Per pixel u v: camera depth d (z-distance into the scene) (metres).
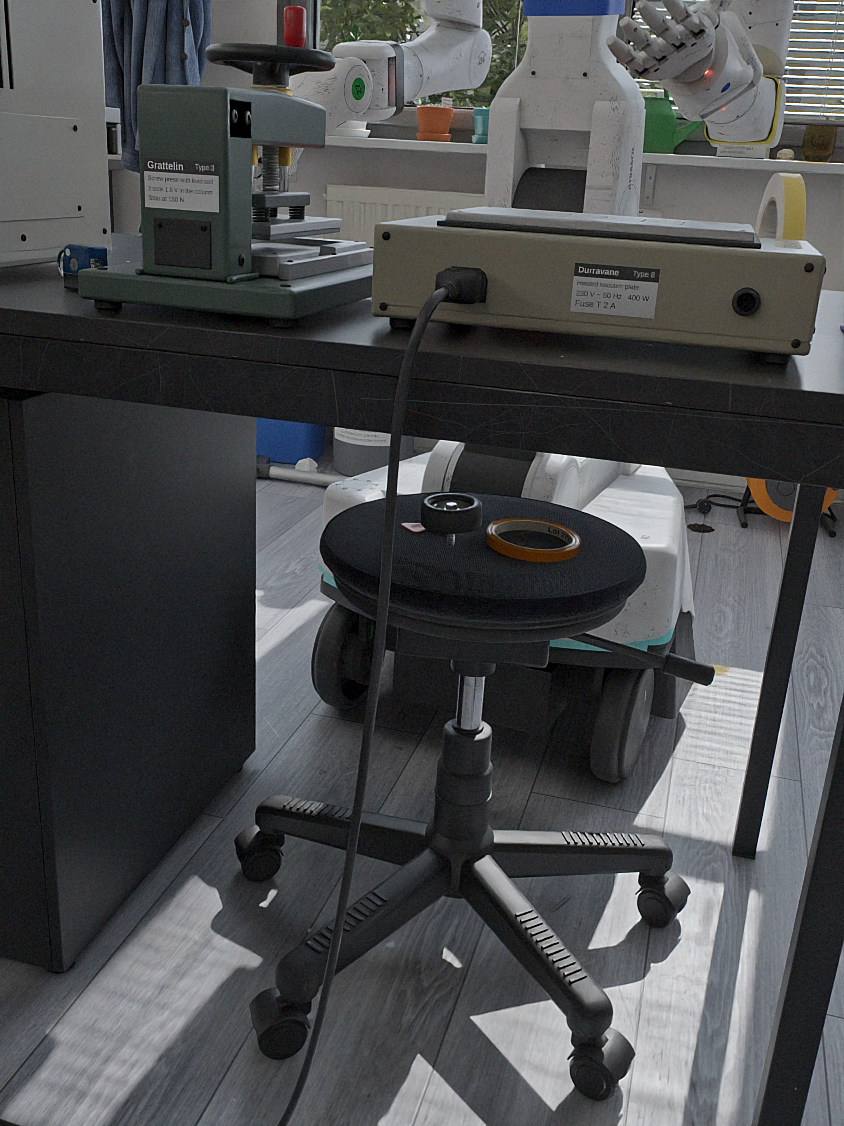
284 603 2.192
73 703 1.101
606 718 1.524
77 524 1.060
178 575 1.285
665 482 1.786
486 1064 1.101
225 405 0.752
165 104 0.721
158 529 1.221
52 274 0.976
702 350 0.763
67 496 1.036
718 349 0.772
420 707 1.809
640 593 1.487
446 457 1.580
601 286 0.726
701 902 1.365
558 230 0.741
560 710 1.682
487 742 1.185
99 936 1.247
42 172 0.933
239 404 0.749
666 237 0.725
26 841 1.114
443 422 0.712
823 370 0.711
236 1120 1.022
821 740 1.777
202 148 0.723
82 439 1.046
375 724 1.747
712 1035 1.155
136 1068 1.073
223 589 1.416
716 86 1.135
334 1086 1.065
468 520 1.036
